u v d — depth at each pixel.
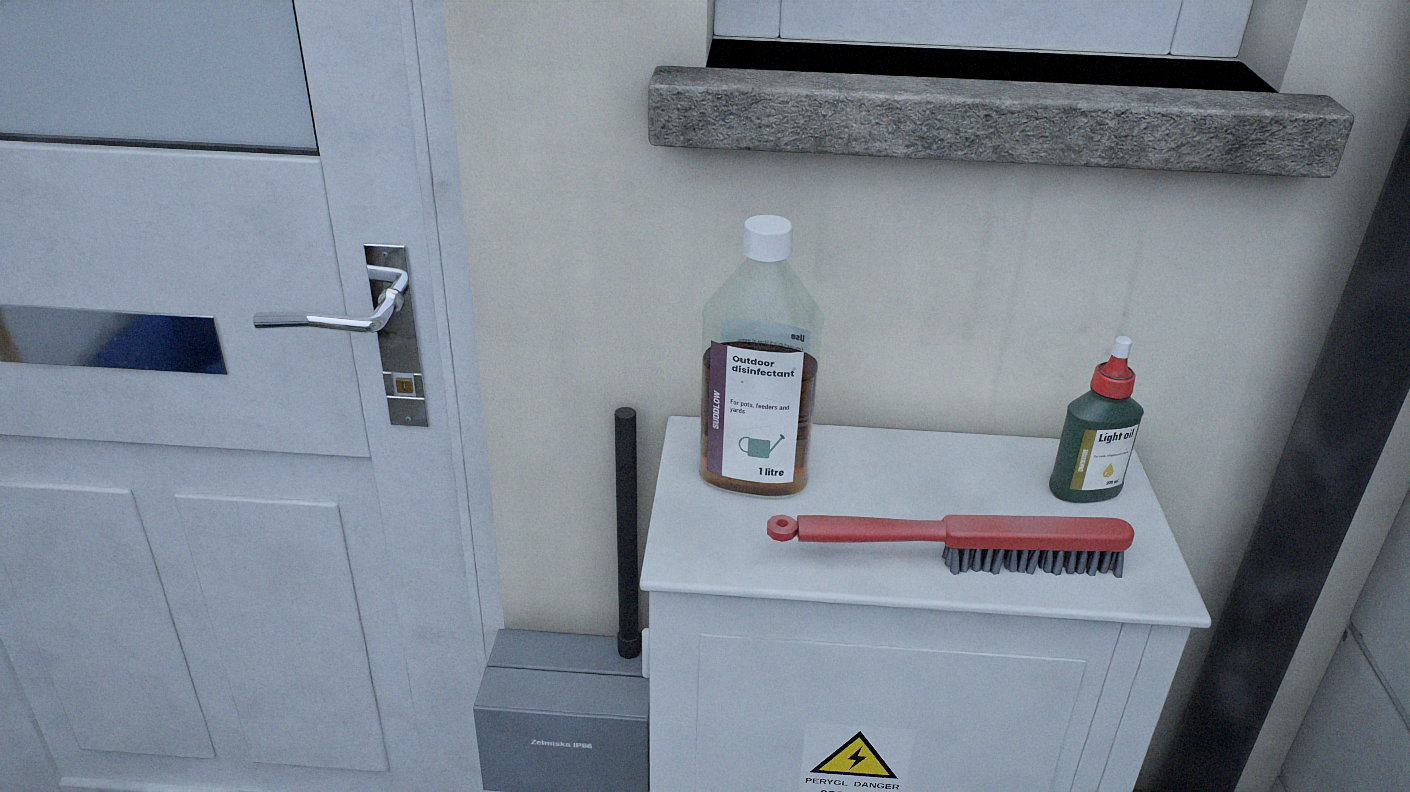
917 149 0.823
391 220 1.045
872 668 0.871
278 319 1.040
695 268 0.938
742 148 0.833
